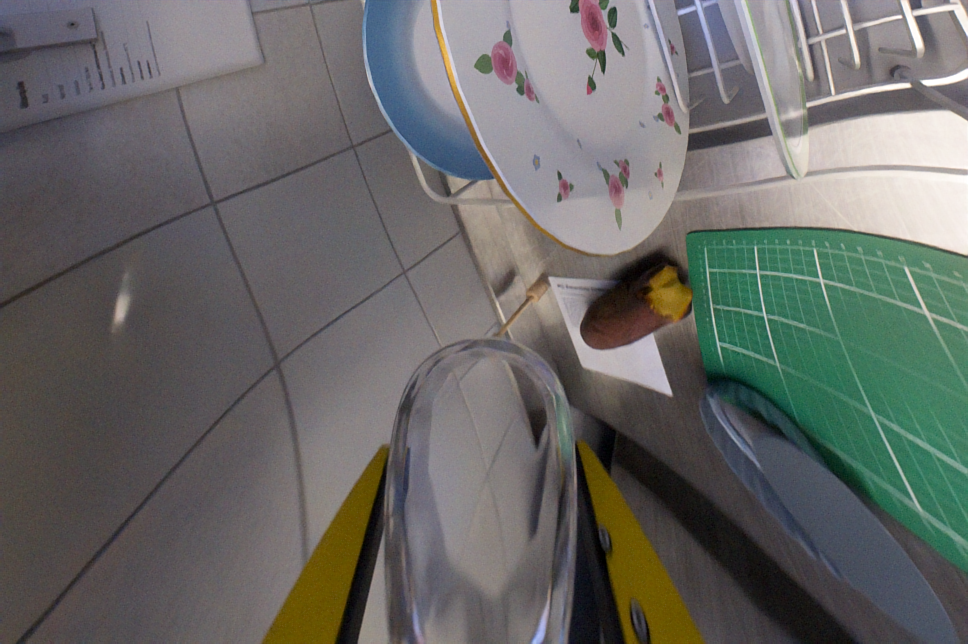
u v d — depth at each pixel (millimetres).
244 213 275
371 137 398
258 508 226
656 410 368
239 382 230
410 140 234
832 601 298
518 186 120
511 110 133
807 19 255
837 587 294
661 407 364
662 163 212
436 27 117
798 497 278
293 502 238
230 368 229
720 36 301
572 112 176
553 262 436
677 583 336
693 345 333
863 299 244
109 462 193
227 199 271
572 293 424
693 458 349
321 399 261
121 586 194
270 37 347
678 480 378
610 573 73
